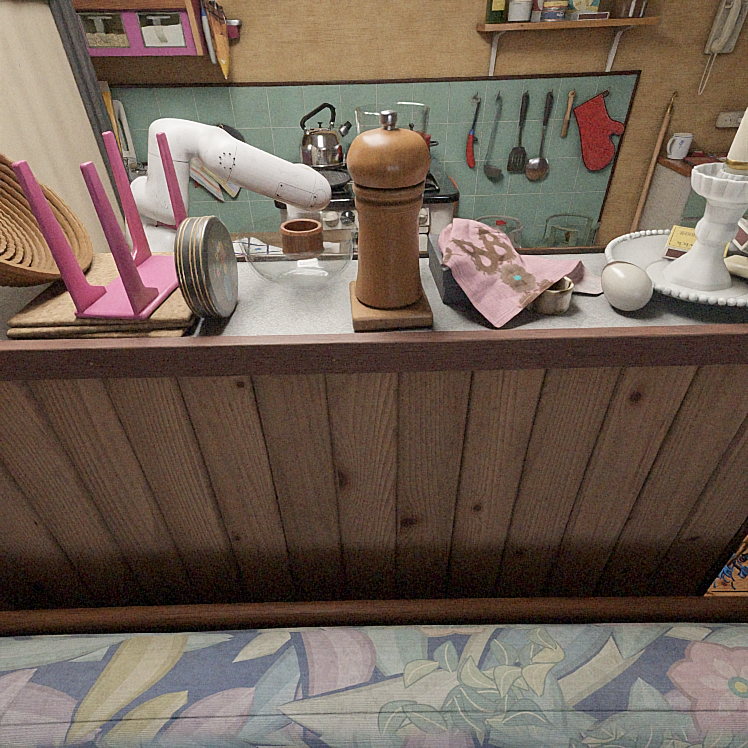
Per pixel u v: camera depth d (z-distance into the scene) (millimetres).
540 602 548
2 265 401
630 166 2192
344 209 1702
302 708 431
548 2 1721
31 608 664
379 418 466
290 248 474
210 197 2246
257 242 1511
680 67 1974
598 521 564
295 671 447
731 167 417
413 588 647
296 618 542
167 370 412
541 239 2380
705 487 535
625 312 441
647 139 2127
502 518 559
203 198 2249
